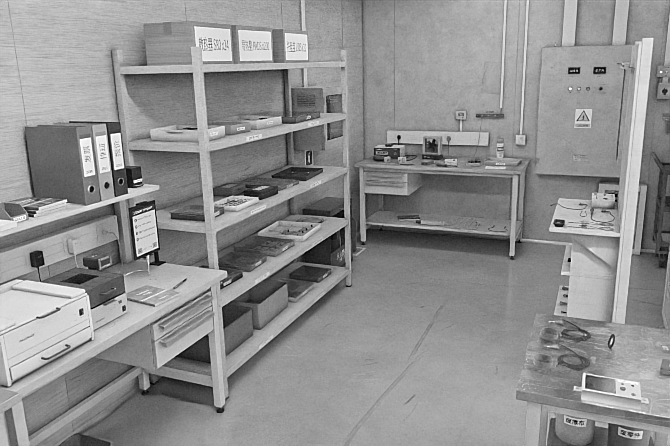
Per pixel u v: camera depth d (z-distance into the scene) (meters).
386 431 2.891
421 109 5.927
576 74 5.115
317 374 3.436
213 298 2.926
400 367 3.492
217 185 3.863
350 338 3.874
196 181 3.656
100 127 2.515
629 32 5.081
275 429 2.929
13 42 2.453
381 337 3.877
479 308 4.291
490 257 5.387
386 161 5.635
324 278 4.526
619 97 5.030
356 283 4.834
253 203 3.402
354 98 5.907
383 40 5.911
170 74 3.361
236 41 3.230
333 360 3.593
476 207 5.947
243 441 2.841
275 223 4.432
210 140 3.039
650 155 5.242
